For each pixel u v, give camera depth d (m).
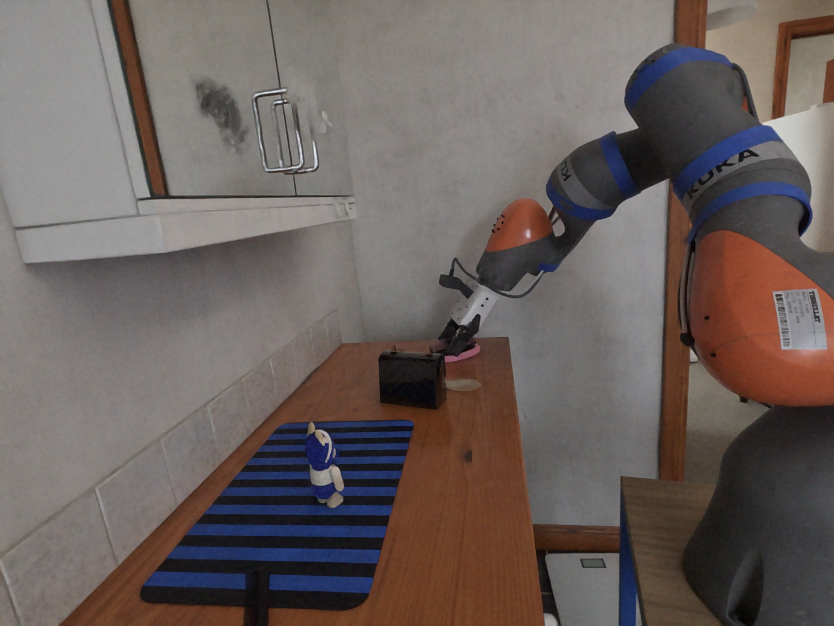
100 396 0.505
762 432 0.570
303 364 1.009
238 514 0.573
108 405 0.515
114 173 0.390
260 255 0.868
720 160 0.596
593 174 0.815
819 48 3.940
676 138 0.645
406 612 0.416
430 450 0.682
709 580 0.589
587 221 0.886
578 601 1.358
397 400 0.843
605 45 1.204
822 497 0.492
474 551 0.479
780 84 2.812
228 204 0.499
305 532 0.529
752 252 0.505
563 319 1.400
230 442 0.725
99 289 0.511
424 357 0.819
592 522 1.554
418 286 1.451
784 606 0.515
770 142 0.582
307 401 0.903
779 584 0.519
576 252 1.345
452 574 0.453
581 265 1.352
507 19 1.227
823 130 1.728
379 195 1.400
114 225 0.402
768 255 0.494
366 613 0.419
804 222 0.578
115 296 0.532
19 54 0.378
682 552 0.677
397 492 0.590
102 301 0.514
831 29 2.719
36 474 0.432
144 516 0.545
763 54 2.804
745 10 2.094
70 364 0.472
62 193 0.403
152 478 0.561
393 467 0.643
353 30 1.297
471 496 0.568
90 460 0.489
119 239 0.405
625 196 0.831
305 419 0.825
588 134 1.263
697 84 0.629
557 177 0.870
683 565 0.654
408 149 1.353
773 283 0.475
